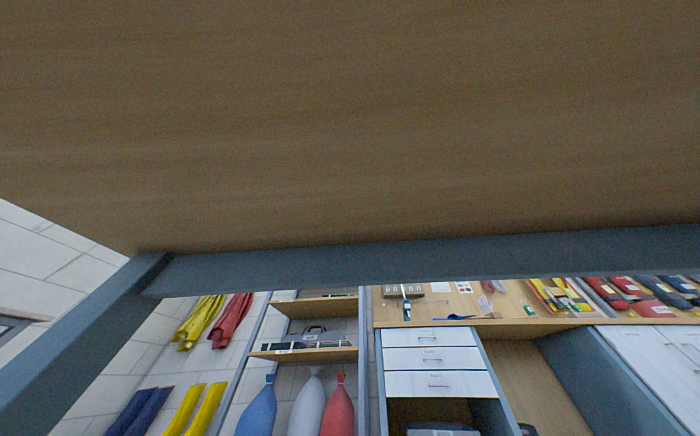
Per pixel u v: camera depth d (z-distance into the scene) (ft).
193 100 0.666
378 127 0.730
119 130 0.744
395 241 1.319
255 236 1.249
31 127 0.742
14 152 0.815
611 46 0.586
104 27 0.546
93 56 0.590
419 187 0.956
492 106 0.688
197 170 0.870
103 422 4.707
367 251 1.263
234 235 1.237
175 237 1.244
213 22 0.532
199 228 1.179
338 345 4.099
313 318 6.029
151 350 5.607
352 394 4.700
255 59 0.585
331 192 0.971
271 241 1.295
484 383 3.333
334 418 3.369
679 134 0.795
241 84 0.630
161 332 5.855
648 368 3.363
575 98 0.681
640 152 0.847
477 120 0.721
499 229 1.233
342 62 0.589
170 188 0.946
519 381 4.597
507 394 4.453
